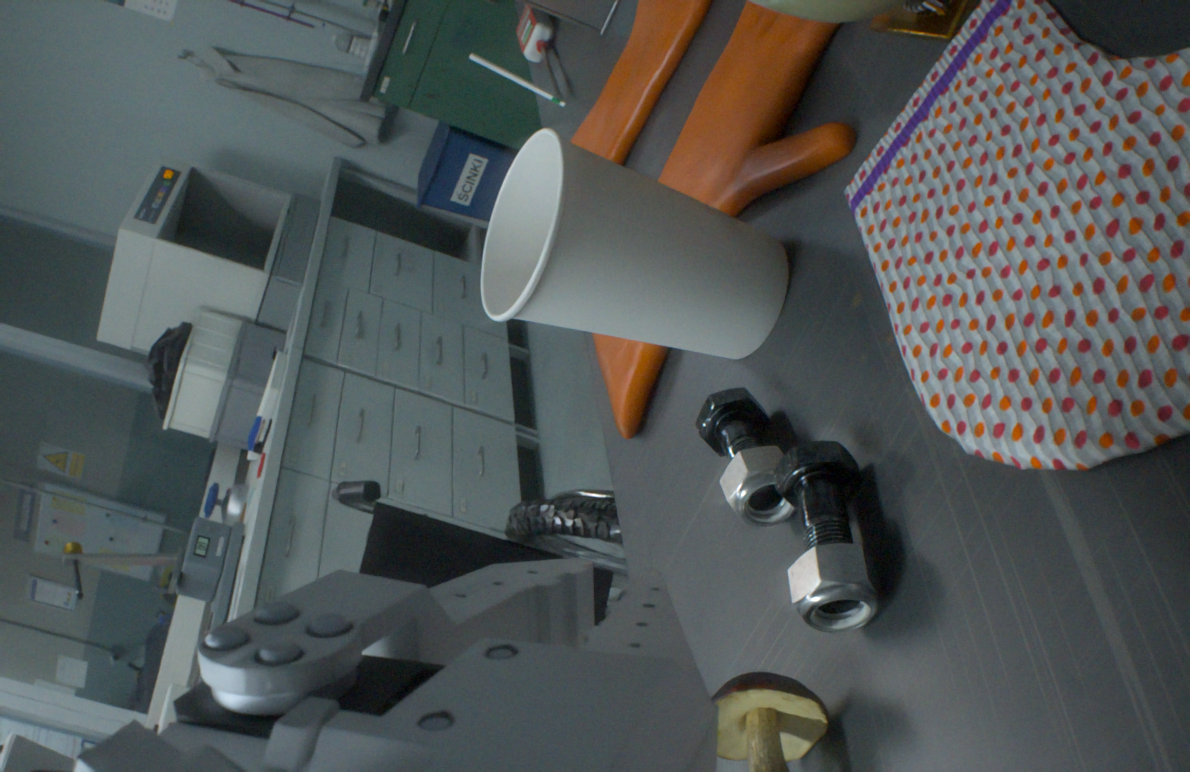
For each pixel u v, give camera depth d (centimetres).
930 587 26.0
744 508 32.8
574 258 34.3
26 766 245.7
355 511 300.5
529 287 34.7
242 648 14.0
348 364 351.1
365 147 460.2
